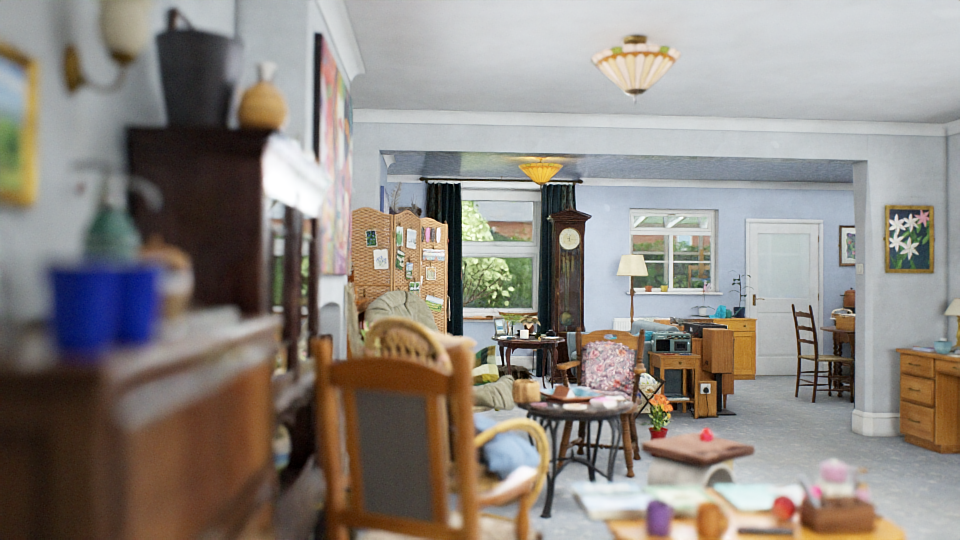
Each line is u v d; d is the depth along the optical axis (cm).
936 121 577.6
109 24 155.8
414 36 388.1
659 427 511.5
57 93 154.8
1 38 133.8
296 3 296.7
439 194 912.6
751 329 909.6
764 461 502.3
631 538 214.4
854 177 606.7
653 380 644.6
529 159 791.3
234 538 136.9
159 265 98.1
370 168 564.2
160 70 192.6
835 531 217.9
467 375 189.5
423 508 200.9
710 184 946.1
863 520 219.1
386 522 206.1
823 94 499.2
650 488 255.7
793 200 954.5
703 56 417.7
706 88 488.2
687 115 570.0
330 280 371.2
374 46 405.5
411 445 199.8
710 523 213.0
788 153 584.1
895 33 372.7
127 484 86.5
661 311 941.6
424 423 197.1
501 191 1000.9
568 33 381.2
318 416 209.7
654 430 519.3
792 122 579.7
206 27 257.6
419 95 515.2
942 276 590.1
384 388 200.4
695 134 579.8
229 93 196.3
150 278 96.8
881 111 546.6
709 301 945.6
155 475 95.1
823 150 585.9
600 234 938.6
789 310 952.0
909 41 384.7
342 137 383.6
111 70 181.2
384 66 444.3
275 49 295.9
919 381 539.0
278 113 195.8
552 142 572.9
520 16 356.9
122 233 128.2
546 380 896.8
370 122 564.8
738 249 949.0
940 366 516.4
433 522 200.2
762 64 431.5
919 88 479.0
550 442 558.6
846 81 465.4
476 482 195.0
